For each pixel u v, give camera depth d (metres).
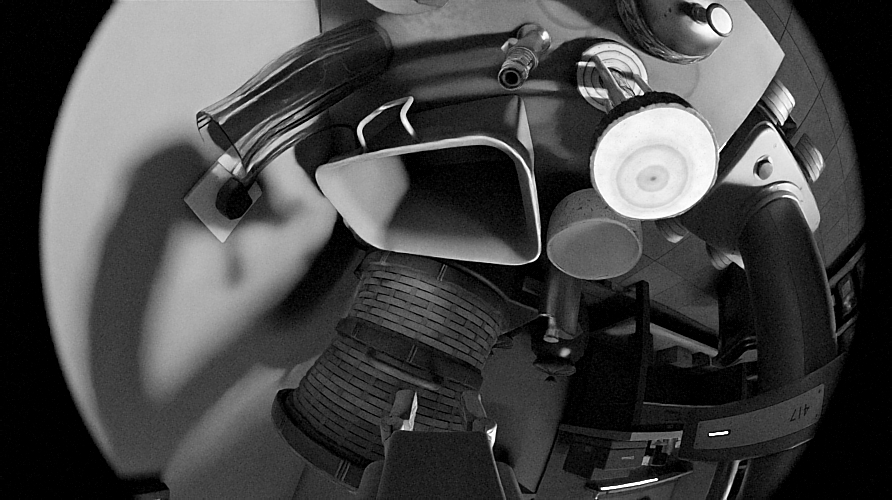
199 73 0.111
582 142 0.246
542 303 0.306
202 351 0.210
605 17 0.134
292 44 0.200
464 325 0.341
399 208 0.317
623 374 1.389
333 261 0.597
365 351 0.298
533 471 0.991
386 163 0.299
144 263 0.113
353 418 0.229
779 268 0.132
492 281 0.366
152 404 0.095
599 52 0.154
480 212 0.261
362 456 0.203
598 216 0.227
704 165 0.073
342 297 0.751
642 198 0.104
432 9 0.179
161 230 0.132
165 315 0.145
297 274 0.444
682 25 0.077
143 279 0.112
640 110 0.073
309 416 0.231
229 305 0.265
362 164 0.270
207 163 0.171
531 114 0.245
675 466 0.910
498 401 1.213
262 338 0.368
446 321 0.332
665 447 0.690
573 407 1.167
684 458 0.141
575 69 0.177
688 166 0.079
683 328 1.348
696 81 0.130
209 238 0.205
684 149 0.074
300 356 0.557
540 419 1.179
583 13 0.140
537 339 1.194
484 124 0.186
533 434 1.124
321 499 0.702
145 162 0.093
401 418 0.116
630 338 1.196
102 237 0.056
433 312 0.334
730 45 0.077
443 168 0.336
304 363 0.594
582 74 0.177
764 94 0.120
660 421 0.718
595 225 0.314
